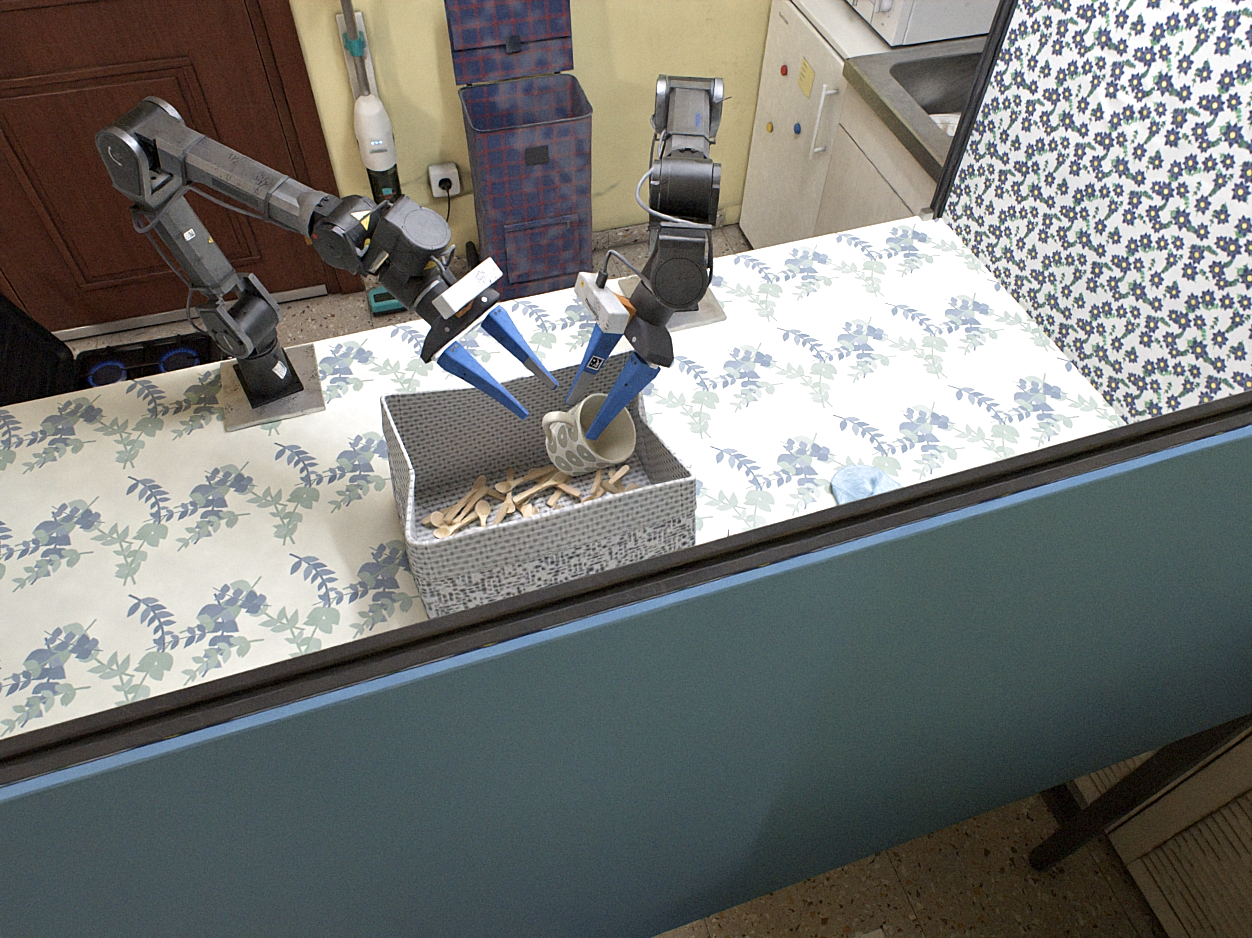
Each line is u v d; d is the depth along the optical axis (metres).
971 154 1.570
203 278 1.209
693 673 0.449
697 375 1.429
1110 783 1.823
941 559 0.443
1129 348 1.340
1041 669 0.649
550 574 1.077
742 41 2.631
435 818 0.484
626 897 0.762
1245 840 1.512
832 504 1.277
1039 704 0.724
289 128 2.435
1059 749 0.885
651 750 0.513
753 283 1.568
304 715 0.355
